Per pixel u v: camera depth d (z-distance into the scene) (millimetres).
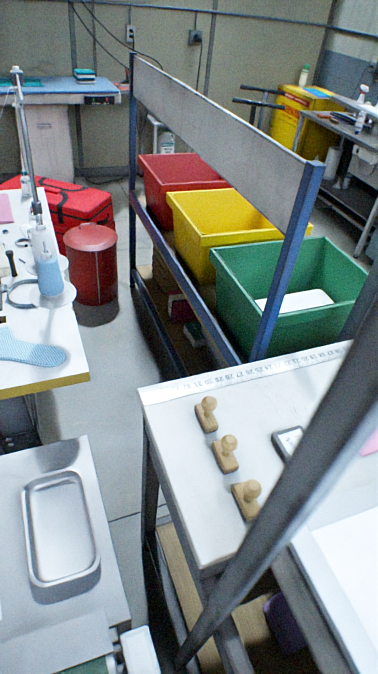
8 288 1213
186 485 679
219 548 607
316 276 1550
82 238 2172
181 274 1571
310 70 3823
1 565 760
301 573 481
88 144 3593
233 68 3570
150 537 1256
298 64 3742
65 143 3090
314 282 1565
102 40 3070
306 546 496
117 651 1023
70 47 3027
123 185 3740
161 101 1461
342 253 1410
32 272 973
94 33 2985
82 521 837
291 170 823
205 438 753
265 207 943
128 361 2083
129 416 1830
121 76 3302
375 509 566
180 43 3279
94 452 1678
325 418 217
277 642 1055
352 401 193
